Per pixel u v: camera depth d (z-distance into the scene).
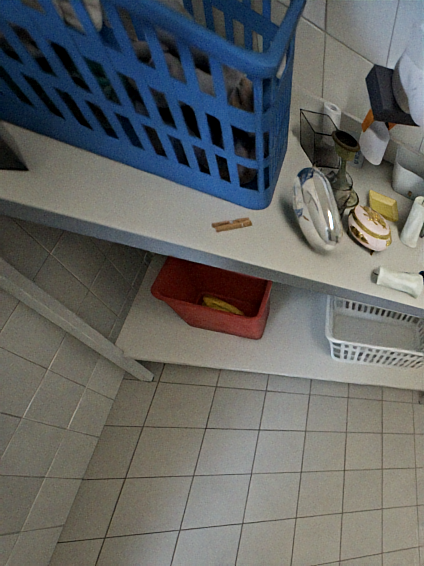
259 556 1.021
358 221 0.591
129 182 0.454
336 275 0.578
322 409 1.327
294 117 0.701
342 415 1.361
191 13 0.482
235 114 0.387
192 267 0.962
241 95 0.435
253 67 0.335
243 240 0.510
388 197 0.727
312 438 1.257
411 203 0.797
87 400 0.876
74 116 0.430
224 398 1.156
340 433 1.324
